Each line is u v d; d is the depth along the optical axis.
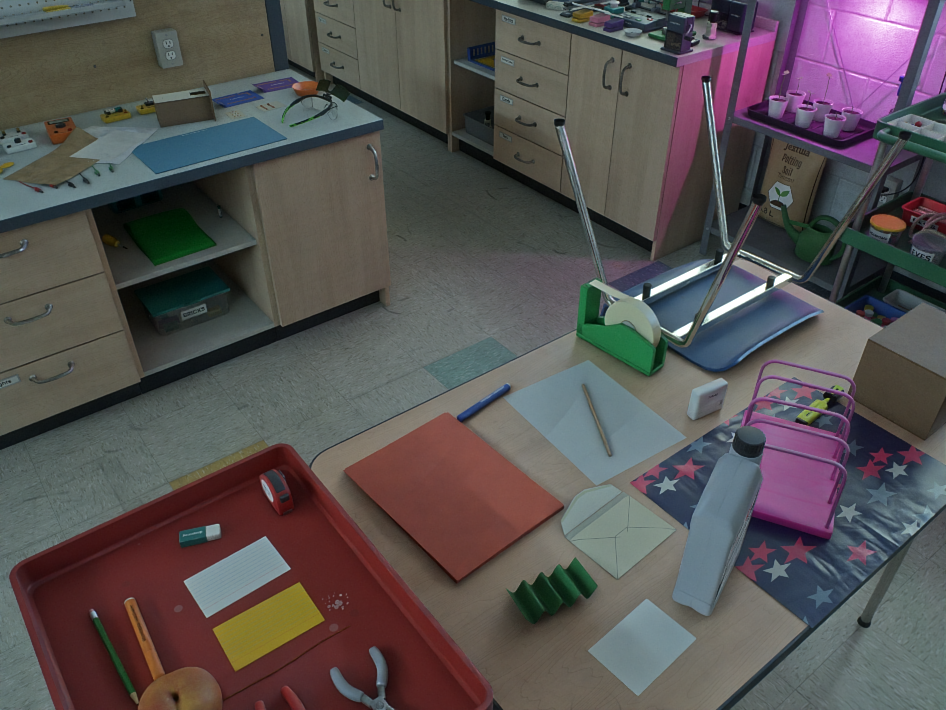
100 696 0.954
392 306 3.069
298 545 1.142
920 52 2.390
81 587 1.081
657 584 1.179
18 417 2.334
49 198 2.119
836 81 3.003
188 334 2.715
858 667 1.849
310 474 1.193
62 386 2.373
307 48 5.076
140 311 2.827
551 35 3.304
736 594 1.165
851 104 2.990
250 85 2.856
